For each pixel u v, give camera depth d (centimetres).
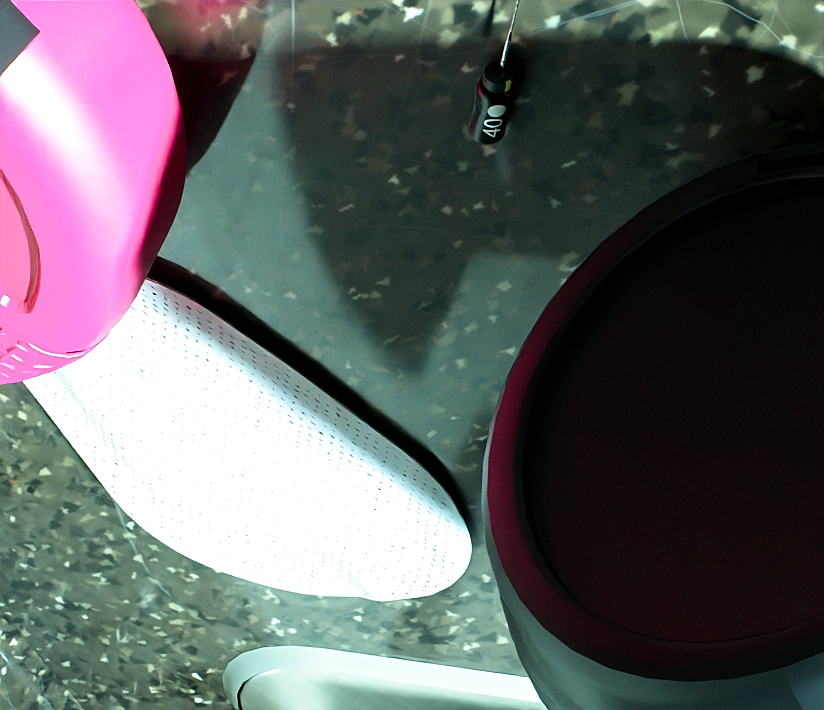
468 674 32.8
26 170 19.9
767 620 17.3
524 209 22.4
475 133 21.0
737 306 19.1
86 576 33.8
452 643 32.1
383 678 33.4
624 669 17.6
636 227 19.9
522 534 18.9
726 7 19.0
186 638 34.9
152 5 21.1
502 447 19.5
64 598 34.9
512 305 24.0
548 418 19.6
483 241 23.1
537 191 22.1
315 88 21.6
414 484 27.9
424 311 24.6
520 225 22.7
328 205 23.3
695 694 17.2
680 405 18.9
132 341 26.5
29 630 36.6
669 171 21.2
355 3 20.3
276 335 26.0
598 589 18.4
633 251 19.8
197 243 24.7
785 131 20.2
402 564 30.1
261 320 25.8
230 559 31.2
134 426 28.3
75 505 31.7
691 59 19.7
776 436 18.2
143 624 34.9
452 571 29.7
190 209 24.1
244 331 26.1
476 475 27.6
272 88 21.8
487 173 22.1
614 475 18.9
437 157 22.1
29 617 36.1
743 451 18.3
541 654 18.4
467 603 30.8
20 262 21.6
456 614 31.2
